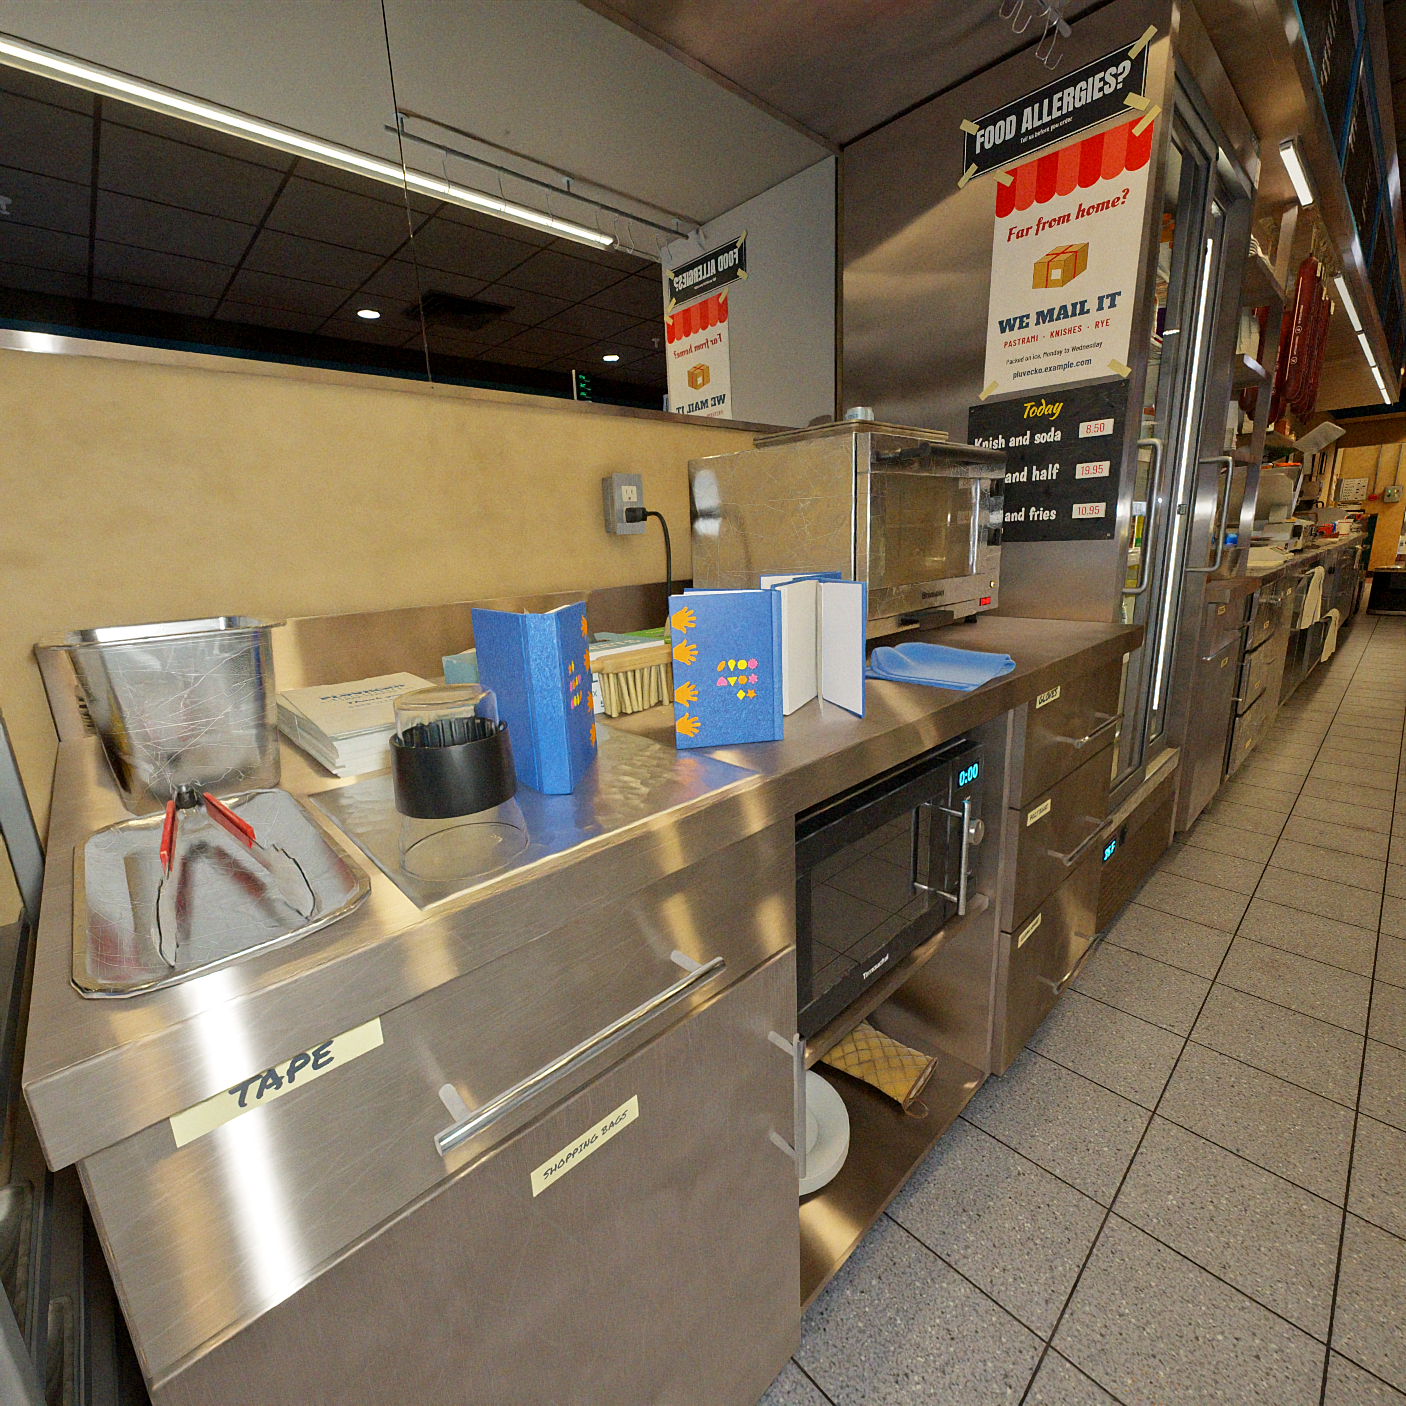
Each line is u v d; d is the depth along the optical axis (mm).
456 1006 432
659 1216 600
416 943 376
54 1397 528
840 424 1117
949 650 1003
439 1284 452
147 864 459
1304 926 1821
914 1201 1123
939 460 1154
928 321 1537
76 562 804
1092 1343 918
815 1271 887
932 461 1139
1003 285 1406
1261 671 2581
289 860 394
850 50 1292
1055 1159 1186
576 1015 502
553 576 1251
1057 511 1408
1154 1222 1072
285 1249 379
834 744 664
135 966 342
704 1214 646
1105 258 1267
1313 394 2491
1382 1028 1452
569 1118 511
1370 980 1601
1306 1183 1124
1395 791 2663
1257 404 2145
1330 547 3843
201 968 319
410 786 415
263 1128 362
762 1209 716
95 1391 640
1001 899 1133
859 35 1254
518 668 554
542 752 553
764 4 1171
